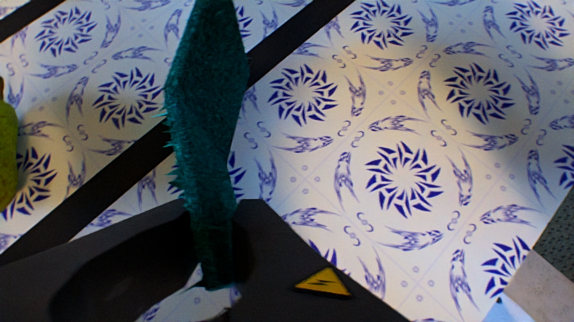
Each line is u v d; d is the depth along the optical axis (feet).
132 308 0.276
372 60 0.742
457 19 0.784
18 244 0.603
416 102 0.702
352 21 0.784
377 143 0.668
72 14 0.807
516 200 0.622
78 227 0.613
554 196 0.623
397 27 0.776
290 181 0.642
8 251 0.598
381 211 0.618
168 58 0.752
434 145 0.665
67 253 0.240
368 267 0.582
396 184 0.637
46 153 0.670
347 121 0.687
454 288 0.567
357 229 0.607
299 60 0.745
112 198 0.633
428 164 0.651
